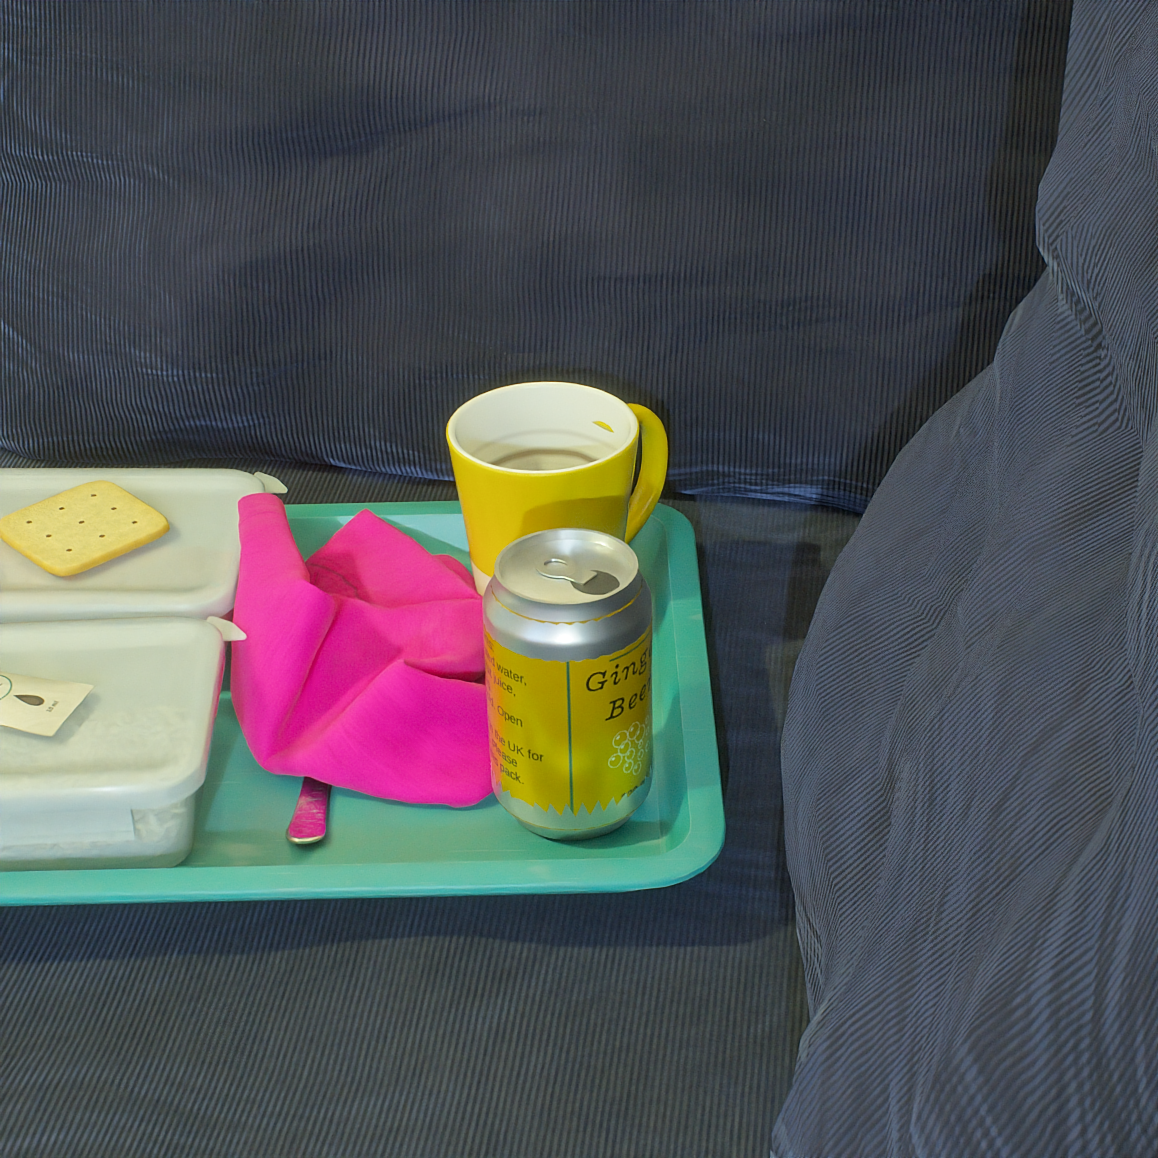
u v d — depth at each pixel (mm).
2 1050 819
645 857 841
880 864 683
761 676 1006
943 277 1041
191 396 1112
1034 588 663
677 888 886
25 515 993
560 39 1046
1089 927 479
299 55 1044
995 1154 481
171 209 1079
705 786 878
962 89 1032
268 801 910
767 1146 774
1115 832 487
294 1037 818
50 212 1112
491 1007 825
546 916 869
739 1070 804
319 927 861
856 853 699
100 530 980
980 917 551
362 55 1048
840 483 1095
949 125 1029
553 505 943
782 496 1116
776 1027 822
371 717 897
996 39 1027
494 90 1050
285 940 860
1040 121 1037
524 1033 817
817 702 785
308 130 1056
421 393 1097
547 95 1047
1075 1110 458
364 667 946
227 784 921
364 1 1047
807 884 738
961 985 530
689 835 852
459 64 1053
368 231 1070
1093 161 752
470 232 1063
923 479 858
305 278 1081
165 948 861
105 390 1122
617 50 1040
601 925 867
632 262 1049
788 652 1022
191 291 1083
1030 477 722
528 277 1053
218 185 1074
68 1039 824
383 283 1085
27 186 1120
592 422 1002
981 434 838
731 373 1066
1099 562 647
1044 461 724
